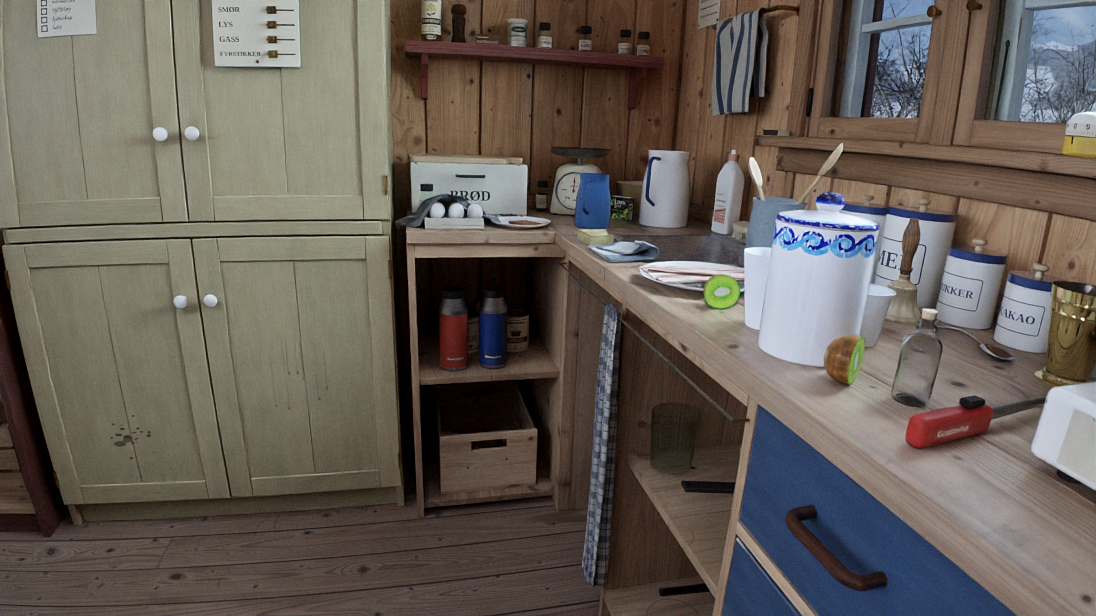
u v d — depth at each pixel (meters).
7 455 1.528
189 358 1.526
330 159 1.470
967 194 0.969
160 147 1.358
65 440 1.506
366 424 1.709
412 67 1.875
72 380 1.471
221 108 1.372
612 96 2.052
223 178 1.422
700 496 1.141
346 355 1.633
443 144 1.971
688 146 2.042
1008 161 0.817
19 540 1.502
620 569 1.381
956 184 0.990
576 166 1.890
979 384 0.660
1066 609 0.318
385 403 1.695
